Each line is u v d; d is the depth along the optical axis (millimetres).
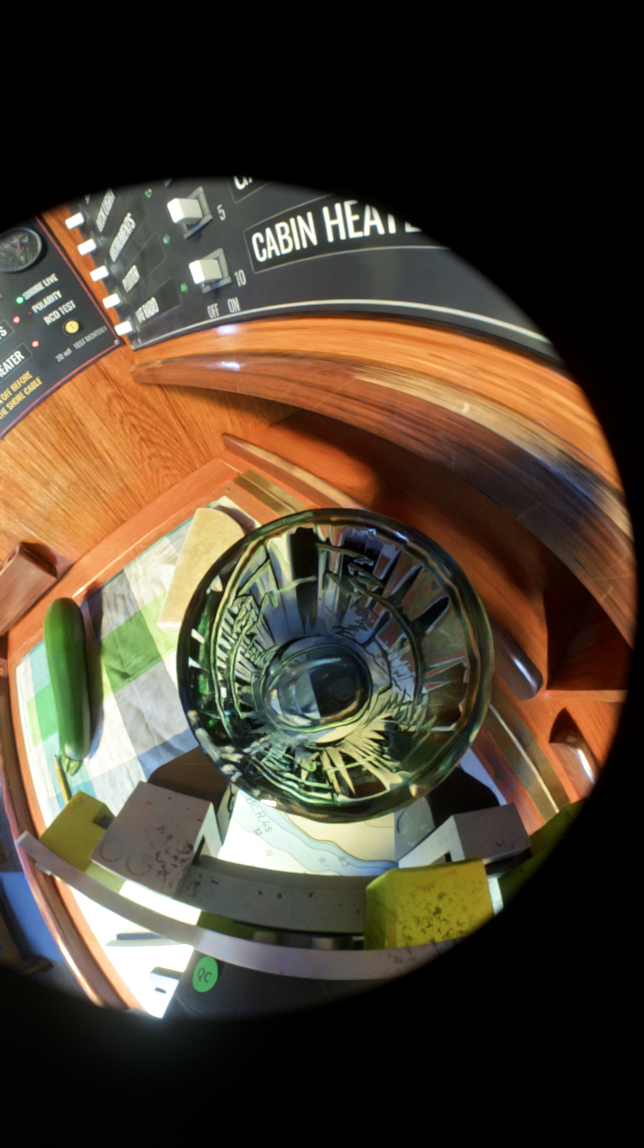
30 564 302
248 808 155
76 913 130
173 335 118
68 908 135
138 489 349
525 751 84
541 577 123
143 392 250
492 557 155
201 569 230
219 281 59
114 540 361
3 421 188
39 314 125
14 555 299
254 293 56
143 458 318
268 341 76
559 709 80
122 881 51
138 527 351
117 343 188
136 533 347
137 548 330
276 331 68
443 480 207
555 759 66
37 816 203
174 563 287
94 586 331
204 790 66
